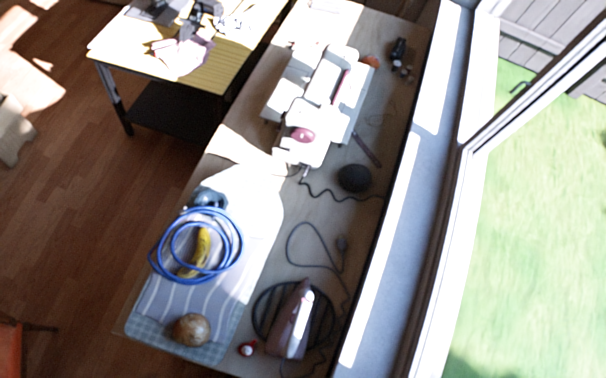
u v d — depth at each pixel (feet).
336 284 4.086
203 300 3.566
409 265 3.593
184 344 3.276
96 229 6.333
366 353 3.214
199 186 4.020
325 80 3.956
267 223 3.963
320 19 5.664
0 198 6.261
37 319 5.578
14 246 5.978
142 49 5.070
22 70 7.396
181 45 4.939
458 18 5.208
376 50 5.550
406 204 3.846
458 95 4.554
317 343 3.776
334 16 5.738
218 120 5.672
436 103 4.443
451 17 5.190
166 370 5.605
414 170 4.020
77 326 5.651
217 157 4.488
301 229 4.281
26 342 4.467
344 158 4.716
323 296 4.016
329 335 3.823
